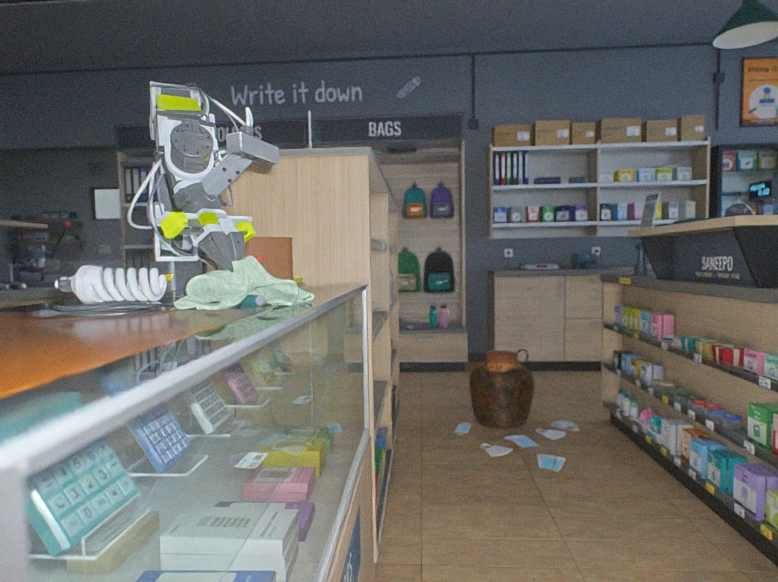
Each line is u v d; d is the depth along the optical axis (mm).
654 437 2430
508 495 2163
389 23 4271
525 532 1869
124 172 4781
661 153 4706
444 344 4469
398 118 4511
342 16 4134
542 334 4416
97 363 315
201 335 1389
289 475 987
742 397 1910
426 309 4919
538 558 1706
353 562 992
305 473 995
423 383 4136
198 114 794
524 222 4828
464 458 2570
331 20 4200
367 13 4091
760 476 1694
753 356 1707
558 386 3967
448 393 3816
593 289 4363
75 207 8428
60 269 8516
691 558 1692
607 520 1944
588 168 4753
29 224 2939
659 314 2460
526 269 4739
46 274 2680
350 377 1481
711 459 1947
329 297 1469
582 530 1876
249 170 1459
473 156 4833
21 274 2649
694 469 2070
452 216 4727
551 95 4749
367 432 1332
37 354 351
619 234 4779
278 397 1499
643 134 4549
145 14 4046
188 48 4700
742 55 4618
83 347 377
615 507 2043
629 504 2066
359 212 1447
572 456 2572
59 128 5075
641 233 2243
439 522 1950
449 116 4481
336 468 1104
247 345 428
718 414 1935
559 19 4251
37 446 196
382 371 2316
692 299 2255
